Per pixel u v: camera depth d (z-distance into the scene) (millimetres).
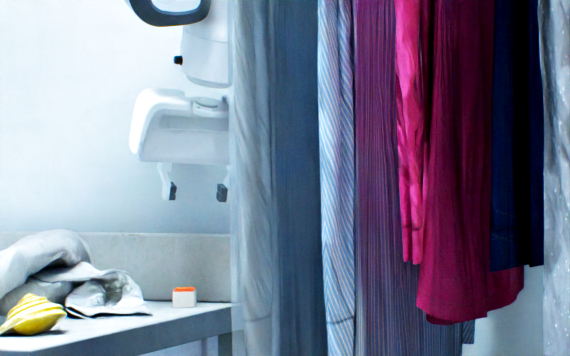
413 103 1763
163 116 2281
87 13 2552
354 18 1823
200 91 2487
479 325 2343
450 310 1869
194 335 2296
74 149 2571
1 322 2180
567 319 1716
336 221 1800
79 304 2299
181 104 2273
